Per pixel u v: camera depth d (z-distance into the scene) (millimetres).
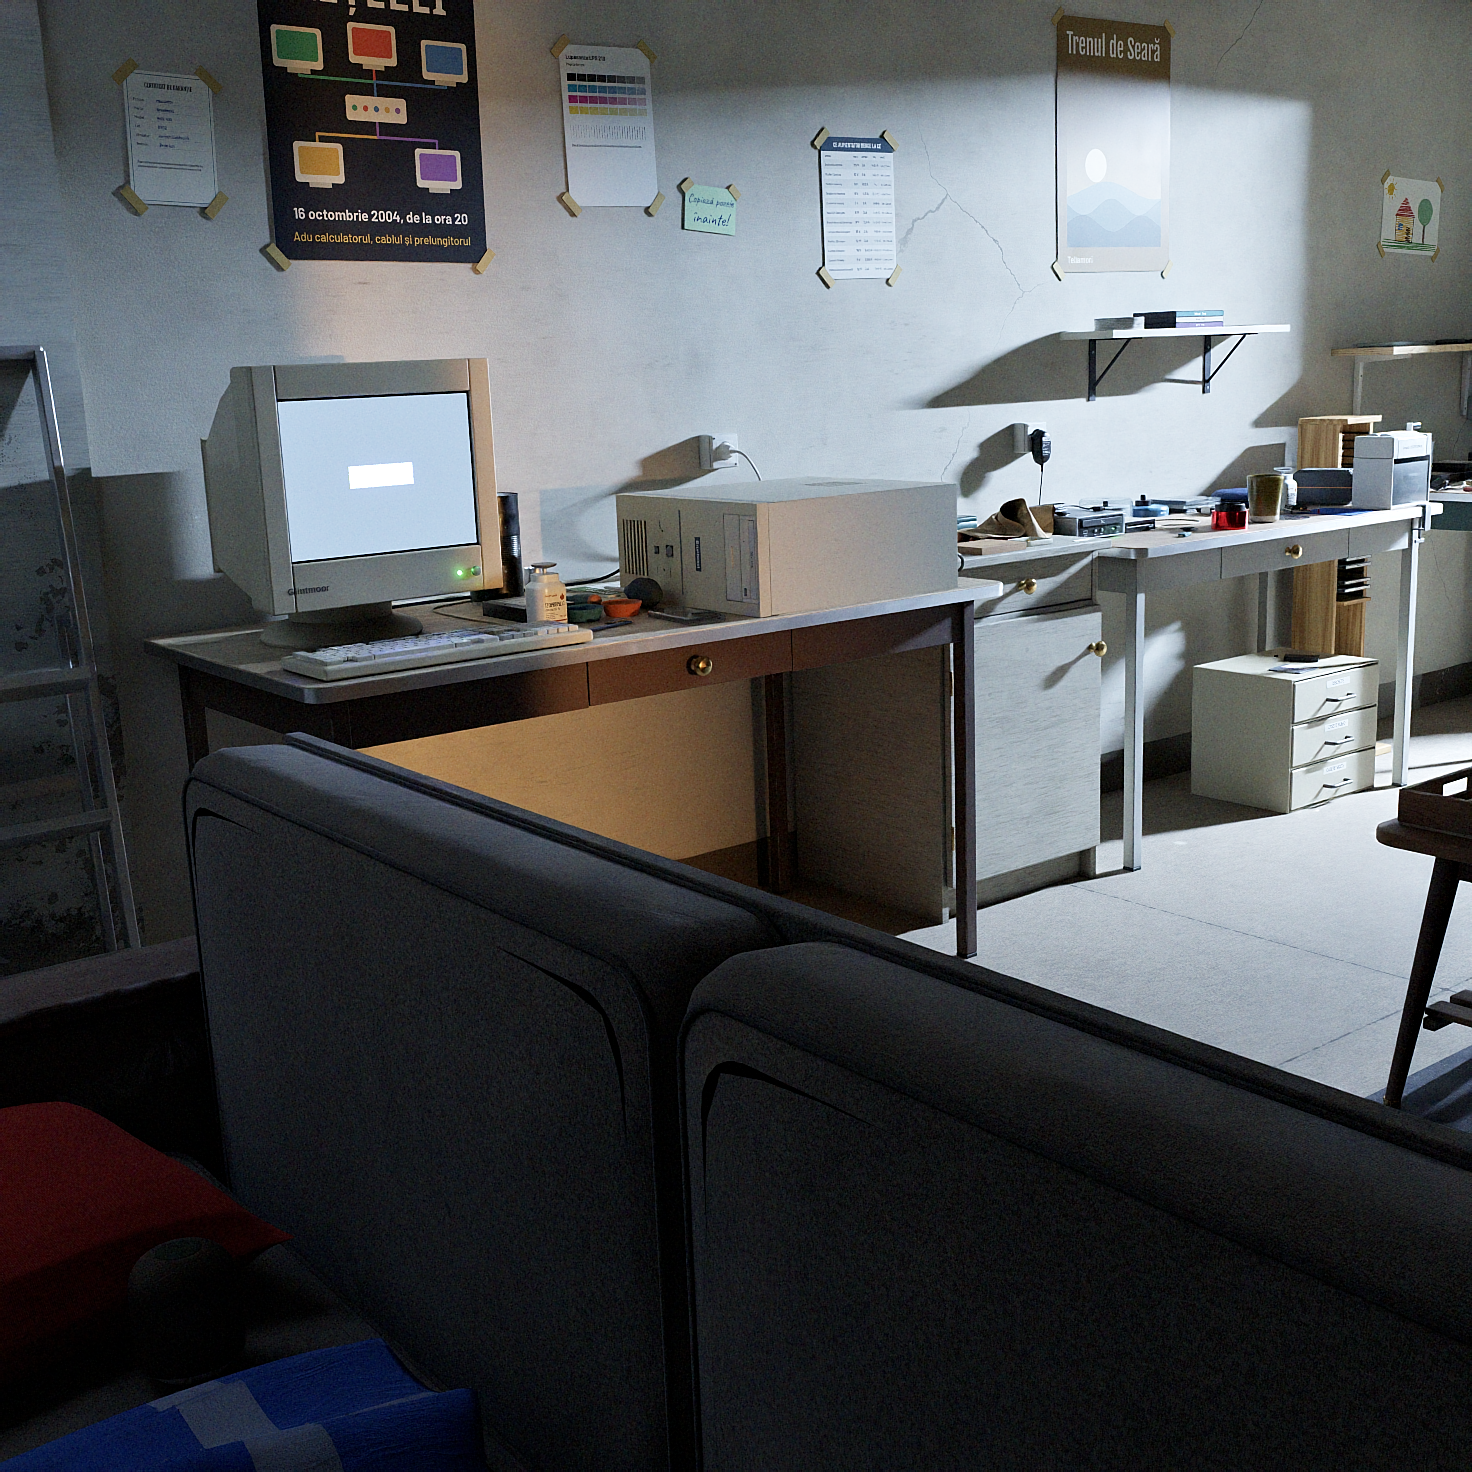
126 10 2814
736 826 3856
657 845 3728
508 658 2613
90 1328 1320
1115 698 4591
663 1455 1159
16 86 2711
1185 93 4411
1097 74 4203
